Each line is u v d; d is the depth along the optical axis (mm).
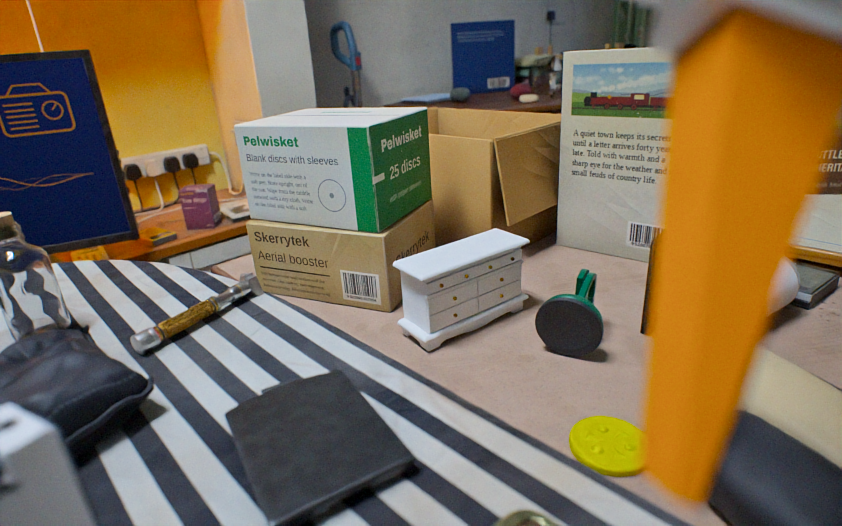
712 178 75
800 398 306
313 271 543
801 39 75
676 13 84
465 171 600
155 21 1598
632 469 307
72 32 1464
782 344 423
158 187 1721
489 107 1882
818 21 73
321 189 506
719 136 75
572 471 244
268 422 275
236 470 260
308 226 530
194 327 404
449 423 282
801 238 624
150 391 298
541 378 405
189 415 303
